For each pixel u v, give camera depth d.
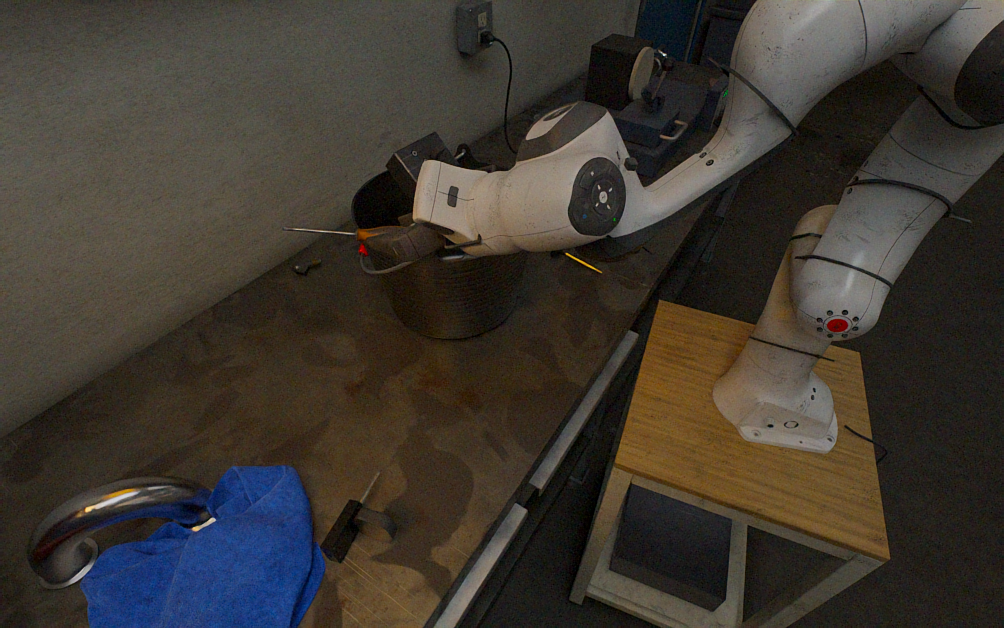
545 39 1.679
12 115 0.647
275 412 0.817
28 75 0.645
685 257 2.156
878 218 0.612
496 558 0.711
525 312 1.003
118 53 0.715
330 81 1.032
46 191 0.707
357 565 0.652
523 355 0.921
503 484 0.739
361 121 1.144
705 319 1.127
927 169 0.561
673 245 1.182
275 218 1.050
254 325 0.956
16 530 0.672
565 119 0.479
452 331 0.911
